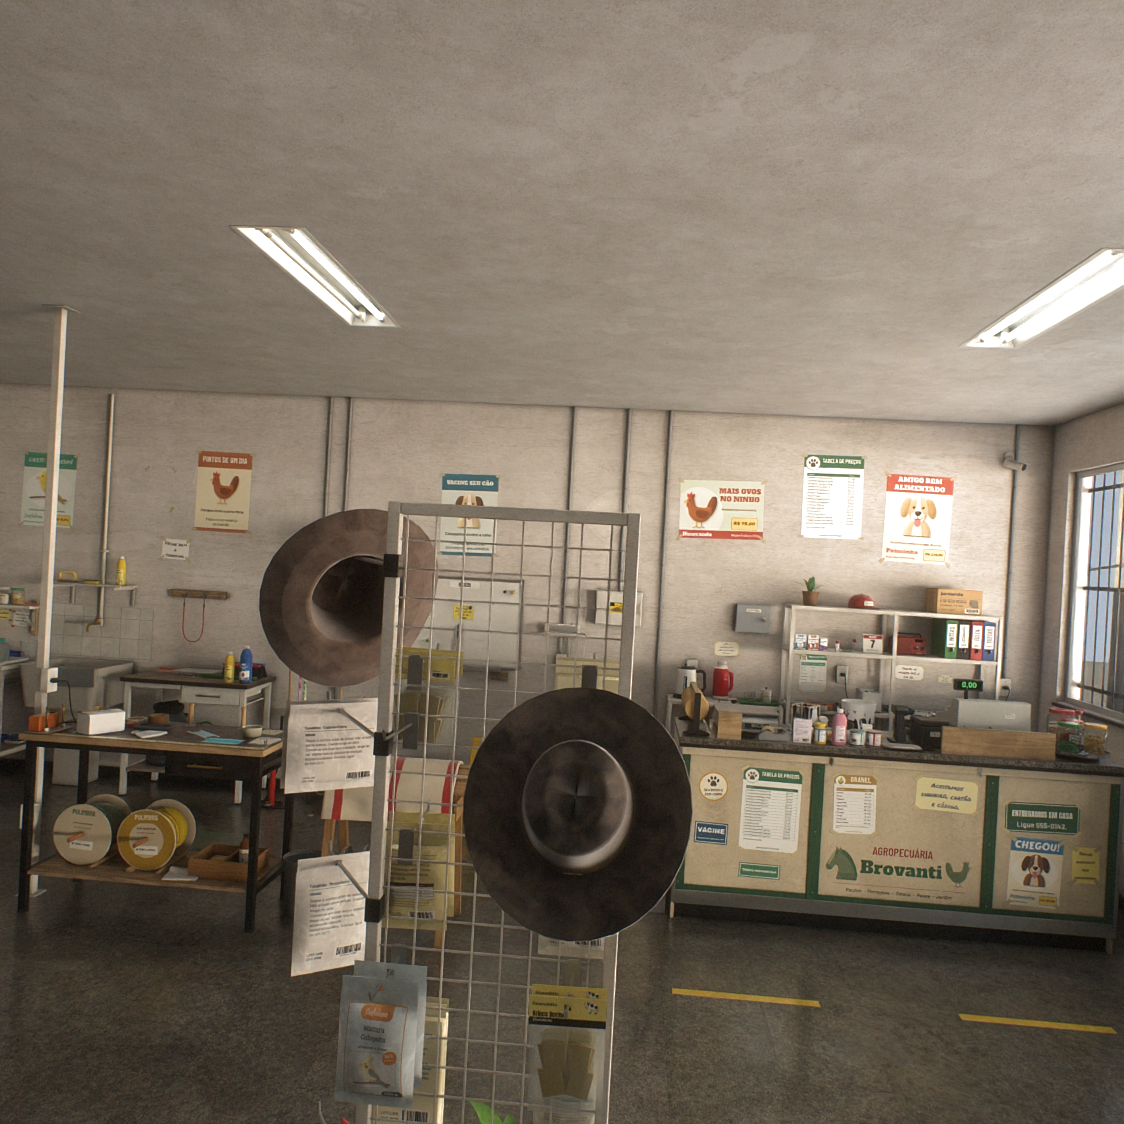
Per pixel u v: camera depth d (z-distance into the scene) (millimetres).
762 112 2208
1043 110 2129
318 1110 1753
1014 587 6282
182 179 2808
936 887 4505
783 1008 3723
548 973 3925
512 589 6537
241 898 4572
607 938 1493
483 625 6553
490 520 6566
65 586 6818
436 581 1792
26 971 3690
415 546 1704
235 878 4268
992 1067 3355
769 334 4259
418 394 6366
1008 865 4478
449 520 6589
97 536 6799
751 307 3840
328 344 4963
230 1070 3074
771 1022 3602
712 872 4591
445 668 1575
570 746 1302
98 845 4362
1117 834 4431
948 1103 3108
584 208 2866
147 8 1914
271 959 3916
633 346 4635
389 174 2688
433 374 5632
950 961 4274
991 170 2451
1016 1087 3230
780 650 6406
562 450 6527
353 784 1770
